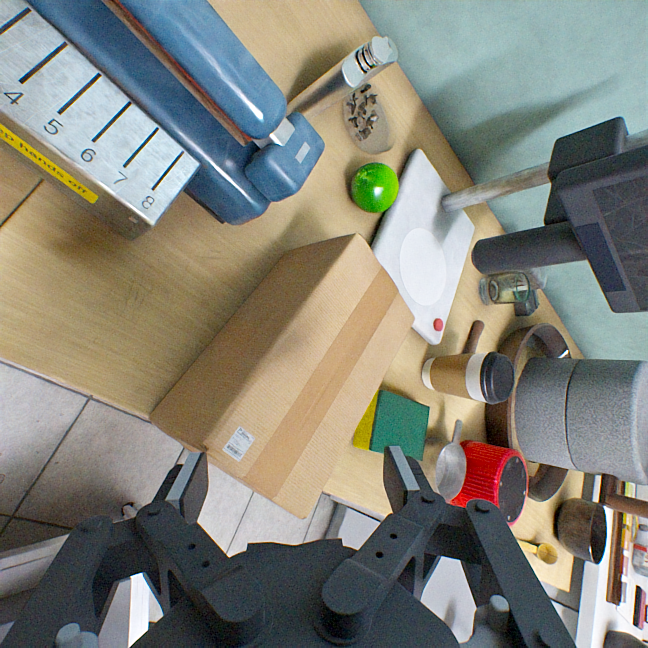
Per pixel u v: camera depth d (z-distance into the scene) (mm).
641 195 286
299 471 277
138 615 932
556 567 844
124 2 220
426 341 556
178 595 122
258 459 255
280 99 267
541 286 644
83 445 999
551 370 668
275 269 374
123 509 1029
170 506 141
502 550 122
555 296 851
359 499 458
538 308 827
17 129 219
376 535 121
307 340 283
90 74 237
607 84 470
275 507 1370
